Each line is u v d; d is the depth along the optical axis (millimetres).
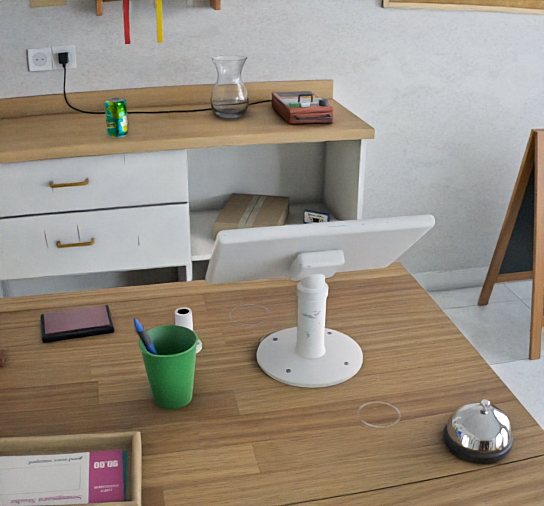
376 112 2691
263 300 1133
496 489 735
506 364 2570
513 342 2711
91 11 2302
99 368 951
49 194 2092
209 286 1176
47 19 2280
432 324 1064
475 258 3091
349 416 861
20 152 1992
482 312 2933
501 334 2768
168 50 2421
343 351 980
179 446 807
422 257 3026
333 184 2613
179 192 2183
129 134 2130
